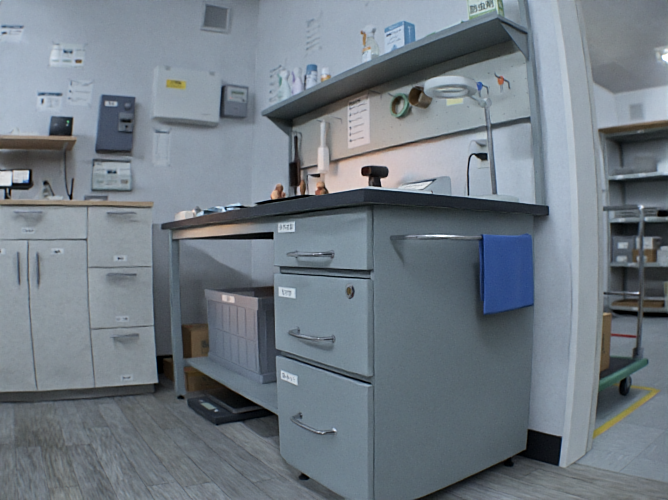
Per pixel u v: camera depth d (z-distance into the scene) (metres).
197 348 2.585
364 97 2.240
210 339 2.335
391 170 2.155
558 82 1.500
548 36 1.515
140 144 2.764
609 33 3.572
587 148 1.515
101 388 2.236
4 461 1.302
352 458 1.197
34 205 2.002
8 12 2.197
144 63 2.756
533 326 1.537
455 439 1.326
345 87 2.201
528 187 1.615
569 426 1.459
